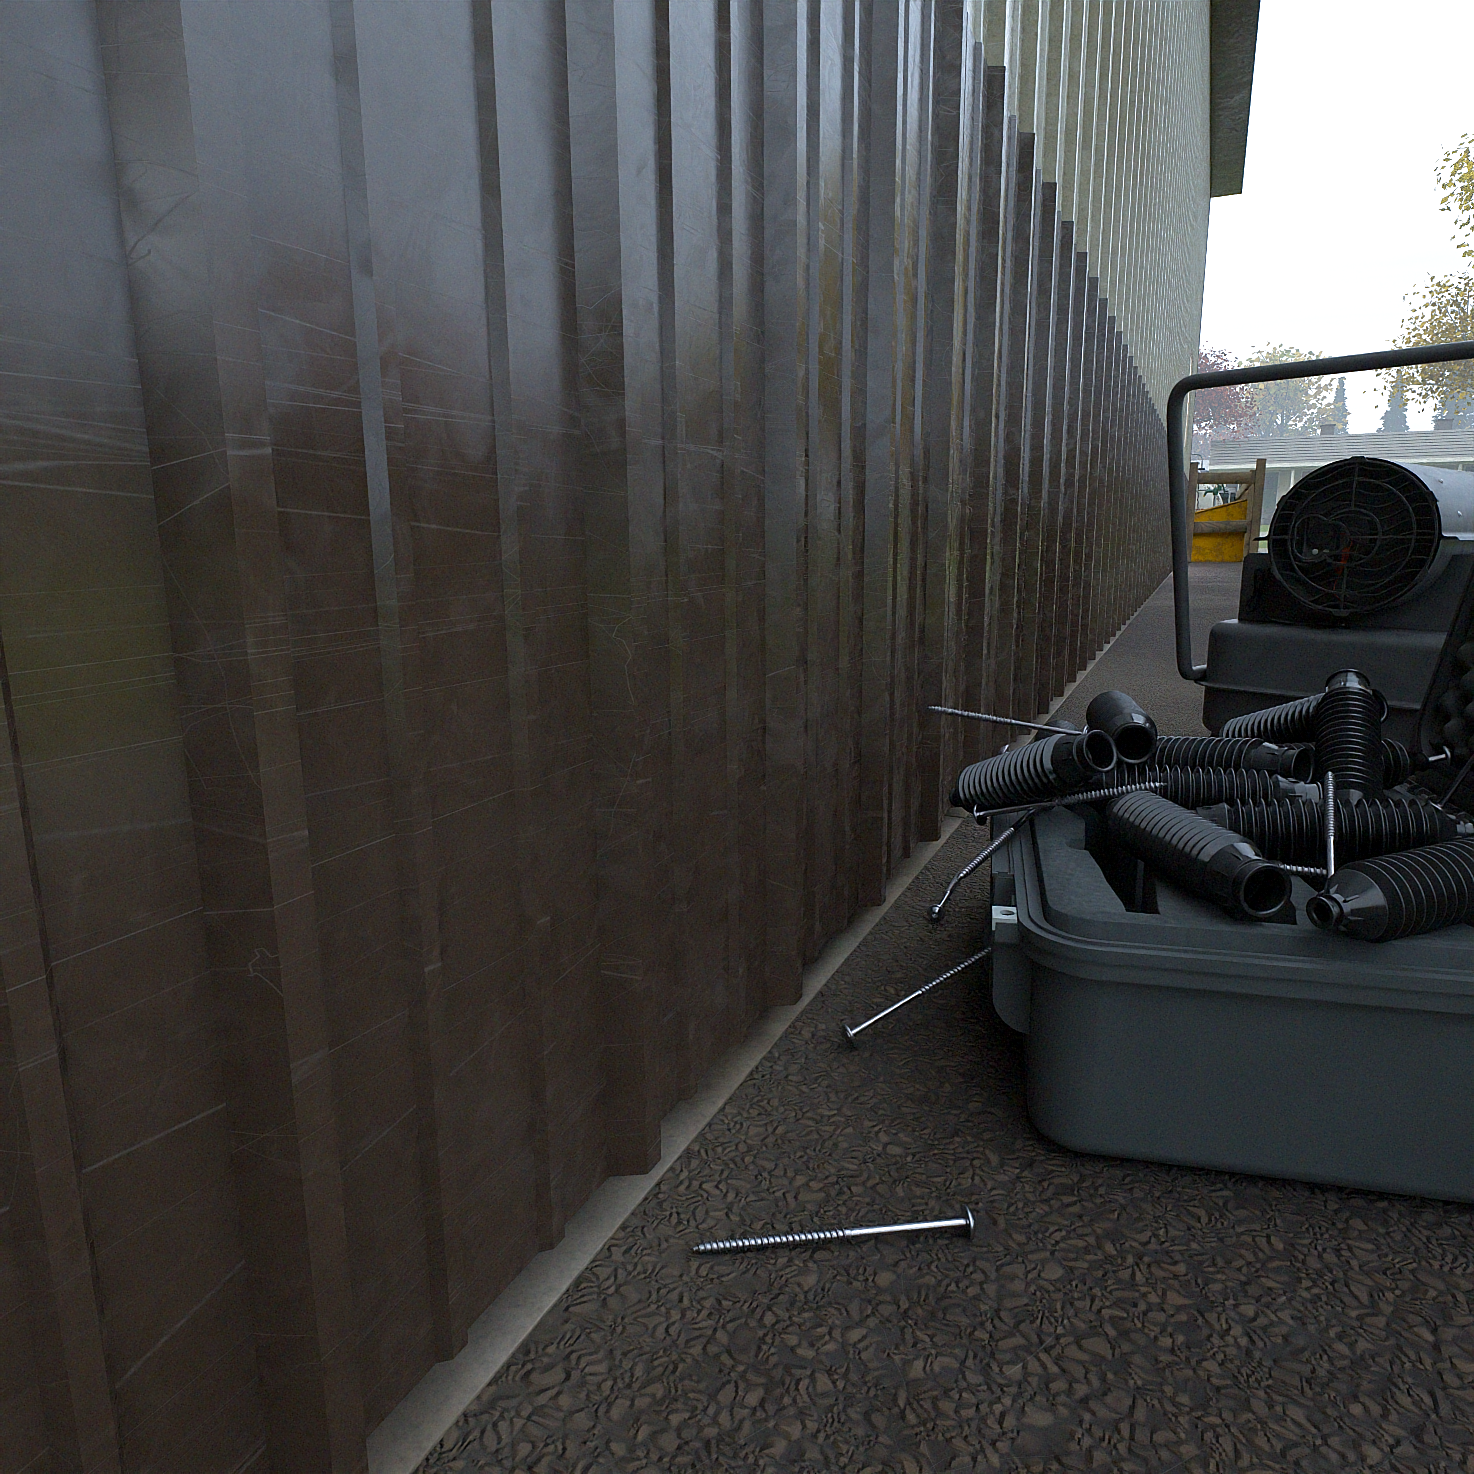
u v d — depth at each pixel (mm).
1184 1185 622
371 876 386
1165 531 6795
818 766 824
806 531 775
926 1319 519
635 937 544
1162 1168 639
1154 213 3729
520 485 442
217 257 287
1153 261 3954
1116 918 619
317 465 348
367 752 379
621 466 496
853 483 868
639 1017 553
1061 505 2056
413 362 386
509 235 423
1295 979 575
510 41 423
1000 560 1512
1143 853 694
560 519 481
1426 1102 582
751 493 678
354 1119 387
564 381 475
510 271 426
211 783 313
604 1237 579
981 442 1291
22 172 257
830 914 898
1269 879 615
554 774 492
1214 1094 611
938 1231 584
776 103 651
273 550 312
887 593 920
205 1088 326
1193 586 7080
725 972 697
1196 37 5658
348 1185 387
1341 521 1346
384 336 364
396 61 367
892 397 889
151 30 273
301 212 335
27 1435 282
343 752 368
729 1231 585
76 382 273
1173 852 653
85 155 271
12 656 263
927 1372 486
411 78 374
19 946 265
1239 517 11863
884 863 977
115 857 293
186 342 288
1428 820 688
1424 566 1253
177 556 299
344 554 362
